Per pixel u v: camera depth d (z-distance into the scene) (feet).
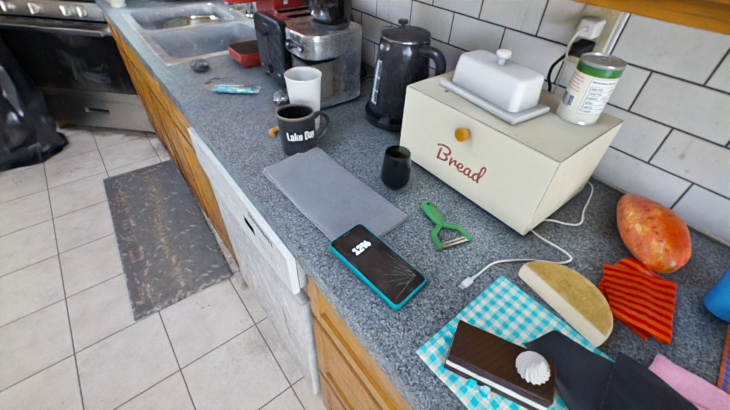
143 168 7.237
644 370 1.416
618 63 1.809
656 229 1.774
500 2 2.553
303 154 2.517
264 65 3.580
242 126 2.881
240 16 5.314
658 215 1.812
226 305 4.969
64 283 5.147
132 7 5.510
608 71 1.742
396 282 1.724
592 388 1.405
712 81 1.834
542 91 2.277
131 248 5.643
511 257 1.925
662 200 2.230
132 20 4.964
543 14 2.361
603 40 2.128
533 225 2.034
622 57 2.102
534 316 1.653
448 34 3.017
